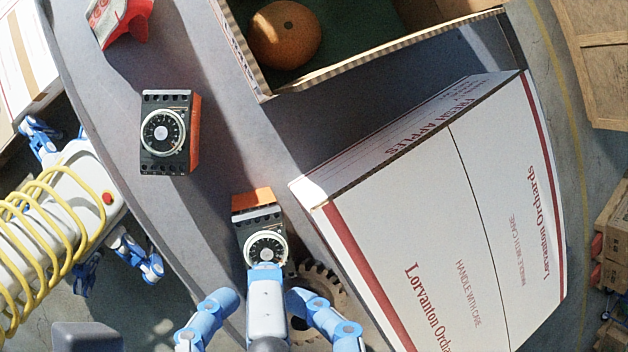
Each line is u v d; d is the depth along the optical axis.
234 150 0.373
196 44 0.343
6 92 0.710
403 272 0.302
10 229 0.527
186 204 0.371
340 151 0.400
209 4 0.337
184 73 0.346
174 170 0.273
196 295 0.367
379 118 0.403
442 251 0.308
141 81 0.337
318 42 0.314
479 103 0.290
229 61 0.355
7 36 0.669
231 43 0.319
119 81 0.330
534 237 0.342
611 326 2.263
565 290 0.394
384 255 0.294
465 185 0.300
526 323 0.375
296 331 0.368
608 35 1.045
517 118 0.305
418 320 0.319
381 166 0.285
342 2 0.358
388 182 0.282
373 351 0.467
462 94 0.346
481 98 0.297
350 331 0.181
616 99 1.219
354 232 0.283
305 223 0.406
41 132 0.811
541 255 0.353
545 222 0.344
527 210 0.330
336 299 0.405
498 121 0.299
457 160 0.293
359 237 0.285
